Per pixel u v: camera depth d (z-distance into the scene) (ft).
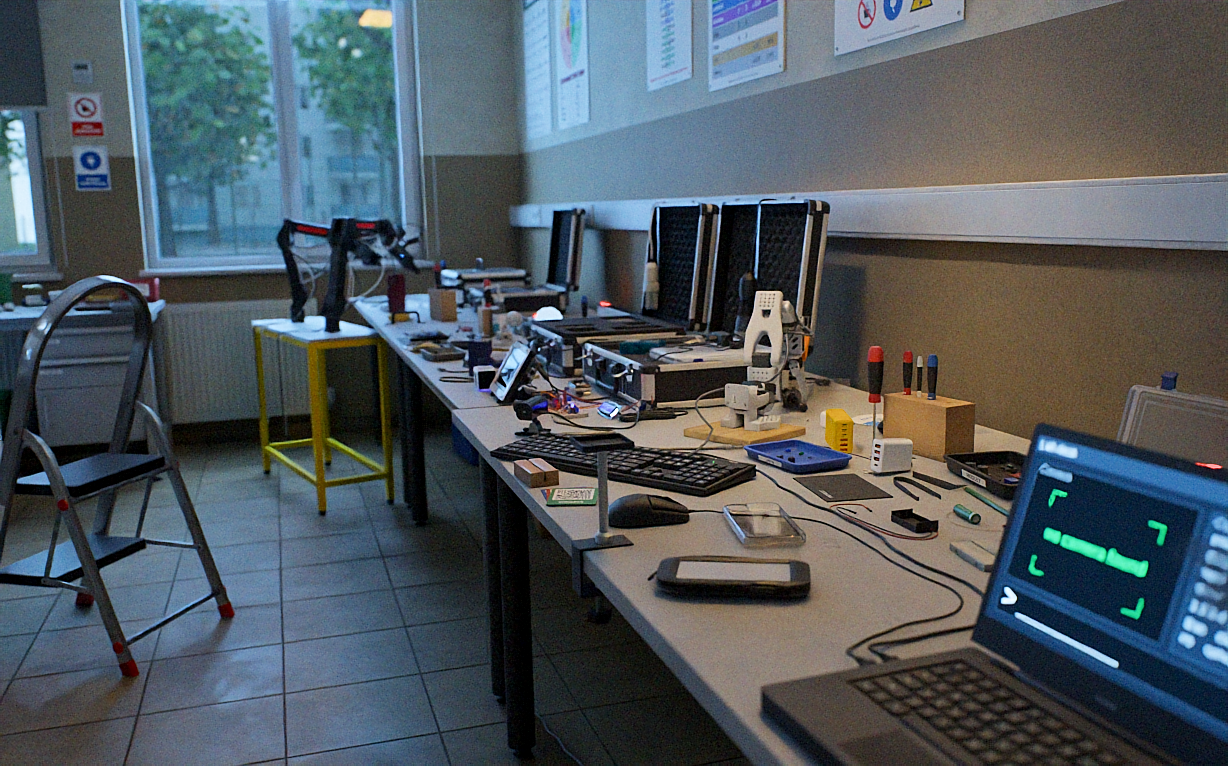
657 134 12.178
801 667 3.175
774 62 9.246
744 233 8.577
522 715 7.405
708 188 10.874
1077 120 5.873
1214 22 4.988
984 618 3.104
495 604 8.154
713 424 6.526
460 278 15.191
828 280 8.644
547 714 8.138
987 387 6.787
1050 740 2.587
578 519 4.743
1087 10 5.745
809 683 2.919
